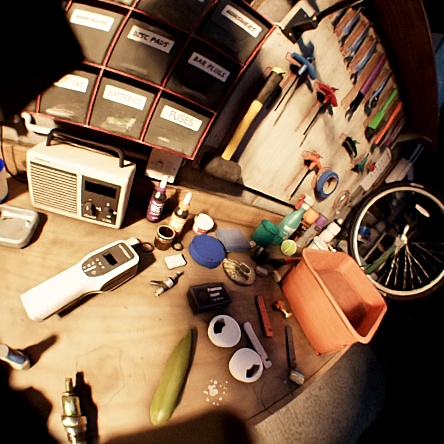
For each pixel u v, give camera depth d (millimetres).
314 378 315
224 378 241
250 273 498
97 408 98
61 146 221
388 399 1087
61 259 214
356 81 409
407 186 682
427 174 1125
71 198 250
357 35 288
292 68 343
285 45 293
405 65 339
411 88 419
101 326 194
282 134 479
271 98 390
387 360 1770
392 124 604
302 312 444
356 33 283
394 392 1193
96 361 150
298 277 474
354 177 767
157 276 337
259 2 218
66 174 219
